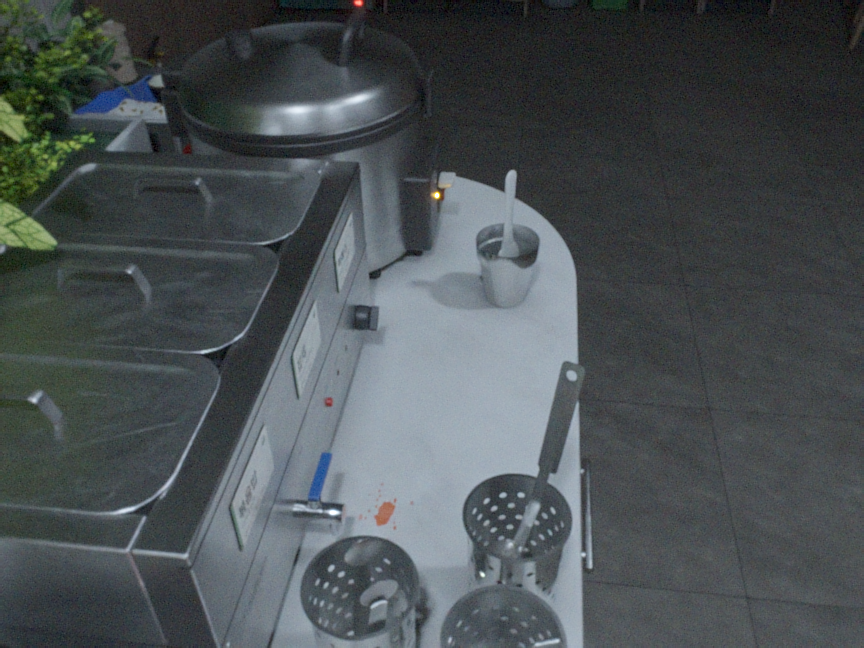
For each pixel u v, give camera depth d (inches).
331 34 45.77
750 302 104.00
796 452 83.57
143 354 27.54
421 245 48.40
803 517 77.04
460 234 51.93
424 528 33.73
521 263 43.14
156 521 22.13
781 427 86.42
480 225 52.76
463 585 31.55
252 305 29.66
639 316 102.05
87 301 30.28
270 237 33.35
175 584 22.08
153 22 140.36
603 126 146.45
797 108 151.33
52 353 27.66
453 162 136.19
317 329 32.85
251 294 30.20
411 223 47.53
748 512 77.61
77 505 22.43
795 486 80.03
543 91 159.62
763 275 108.71
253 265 32.02
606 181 130.11
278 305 29.87
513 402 39.61
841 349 96.38
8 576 22.96
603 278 108.75
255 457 26.06
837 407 88.67
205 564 22.50
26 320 29.41
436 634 29.93
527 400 39.70
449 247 50.73
